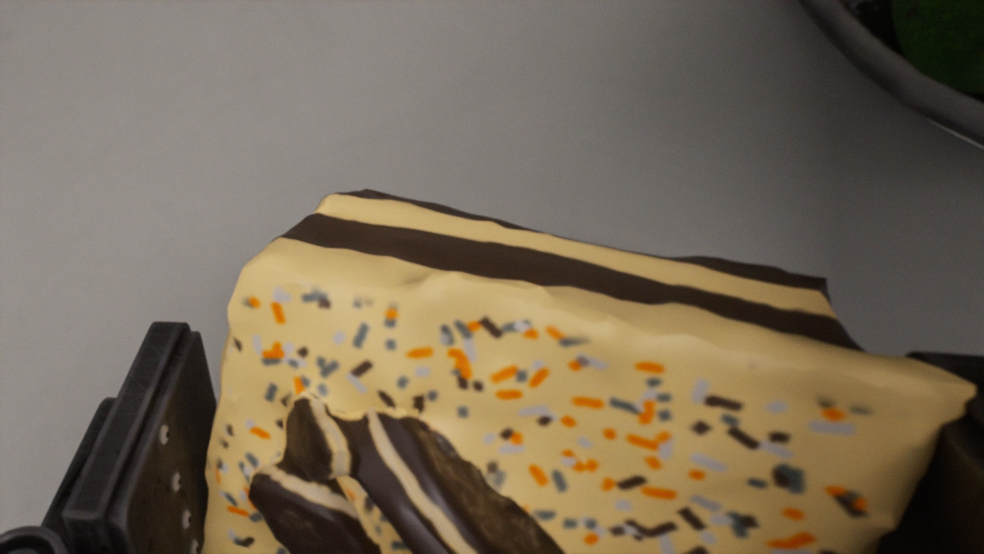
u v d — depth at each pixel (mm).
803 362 98
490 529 107
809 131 304
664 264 121
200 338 134
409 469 107
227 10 406
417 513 106
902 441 97
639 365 103
